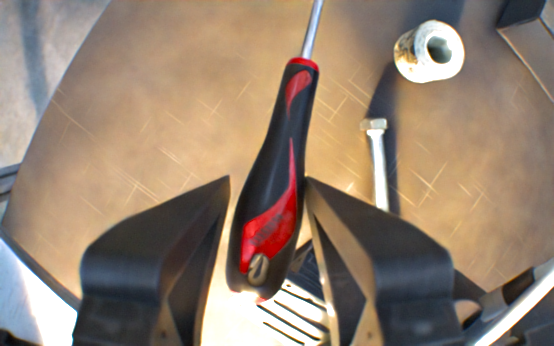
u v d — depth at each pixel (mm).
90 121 311
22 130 1141
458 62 270
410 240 82
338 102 321
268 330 216
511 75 325
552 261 93
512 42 315
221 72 312
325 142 326
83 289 68
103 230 328
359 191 335
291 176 133
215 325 349
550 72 322
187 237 89
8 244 352
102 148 316
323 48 313
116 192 323
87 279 68
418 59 269
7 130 1135
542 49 317
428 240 81
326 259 117
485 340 105
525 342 61
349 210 104
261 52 311
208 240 120
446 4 310
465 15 313
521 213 350
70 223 325
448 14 312
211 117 317
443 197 340
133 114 313
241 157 324
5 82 1103
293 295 183
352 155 329
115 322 65
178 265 82
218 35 306
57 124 309
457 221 346
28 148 310
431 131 329
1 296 358
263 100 317
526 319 378
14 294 358
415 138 330
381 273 72
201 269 112
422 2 309
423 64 269
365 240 83
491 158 337
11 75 1102
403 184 336
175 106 314
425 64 269
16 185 315
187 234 89
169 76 309
